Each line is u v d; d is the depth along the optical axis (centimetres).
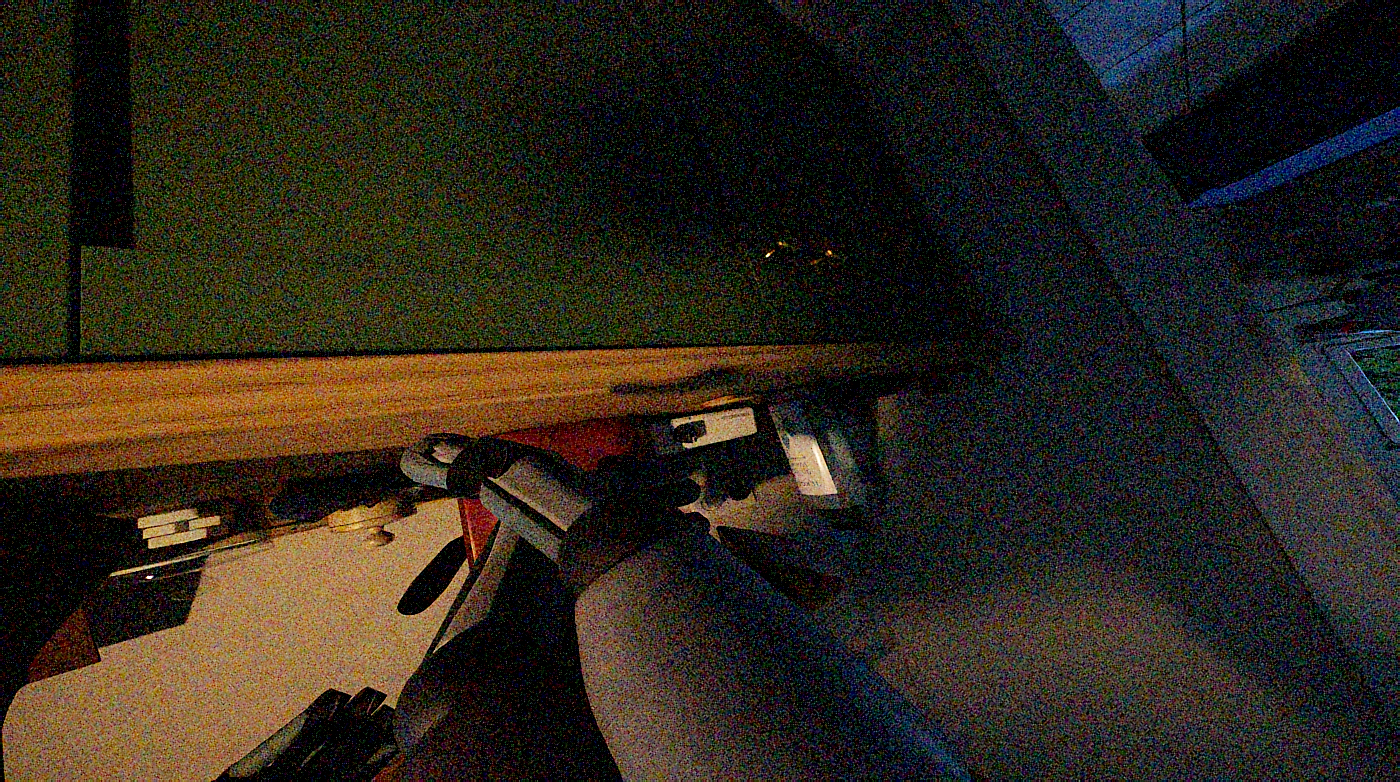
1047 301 55.1
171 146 14.0
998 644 68.3
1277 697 44.3
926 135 64.1
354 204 16.7
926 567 77.0
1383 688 38.2
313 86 17.5
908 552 79.7
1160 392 47.7
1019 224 56.2
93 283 11.4
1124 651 54.6
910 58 64.2
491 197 20.5
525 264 20.1
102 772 31.3
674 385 19.5
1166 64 94.4
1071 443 55.5
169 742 33.4
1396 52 87.9
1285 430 40.3
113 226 12.5
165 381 10.1
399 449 22.6
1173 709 51.5
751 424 42.4
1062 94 49.6
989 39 54.6
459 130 20.9
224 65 15.9
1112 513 53.2
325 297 14.4
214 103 15.2
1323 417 39.0
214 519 31.7
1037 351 56.9
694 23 40.4
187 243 13.3
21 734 30.1
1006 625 66.7
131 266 12.0
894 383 47.9
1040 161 52.4
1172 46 89.0
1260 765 46.2
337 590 42.1
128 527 22.1
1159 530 49.8
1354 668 40.0
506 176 21.5
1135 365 49.1
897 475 78.8
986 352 47.4
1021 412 59.8
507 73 24.3
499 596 5.9
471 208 19.6
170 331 11.9
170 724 33.8
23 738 30.1
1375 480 37.3
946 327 48.8
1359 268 170.0
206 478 18.6
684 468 13.4
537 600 6.1
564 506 6.3
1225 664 47.1
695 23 40.5
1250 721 46.3
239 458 15.1
